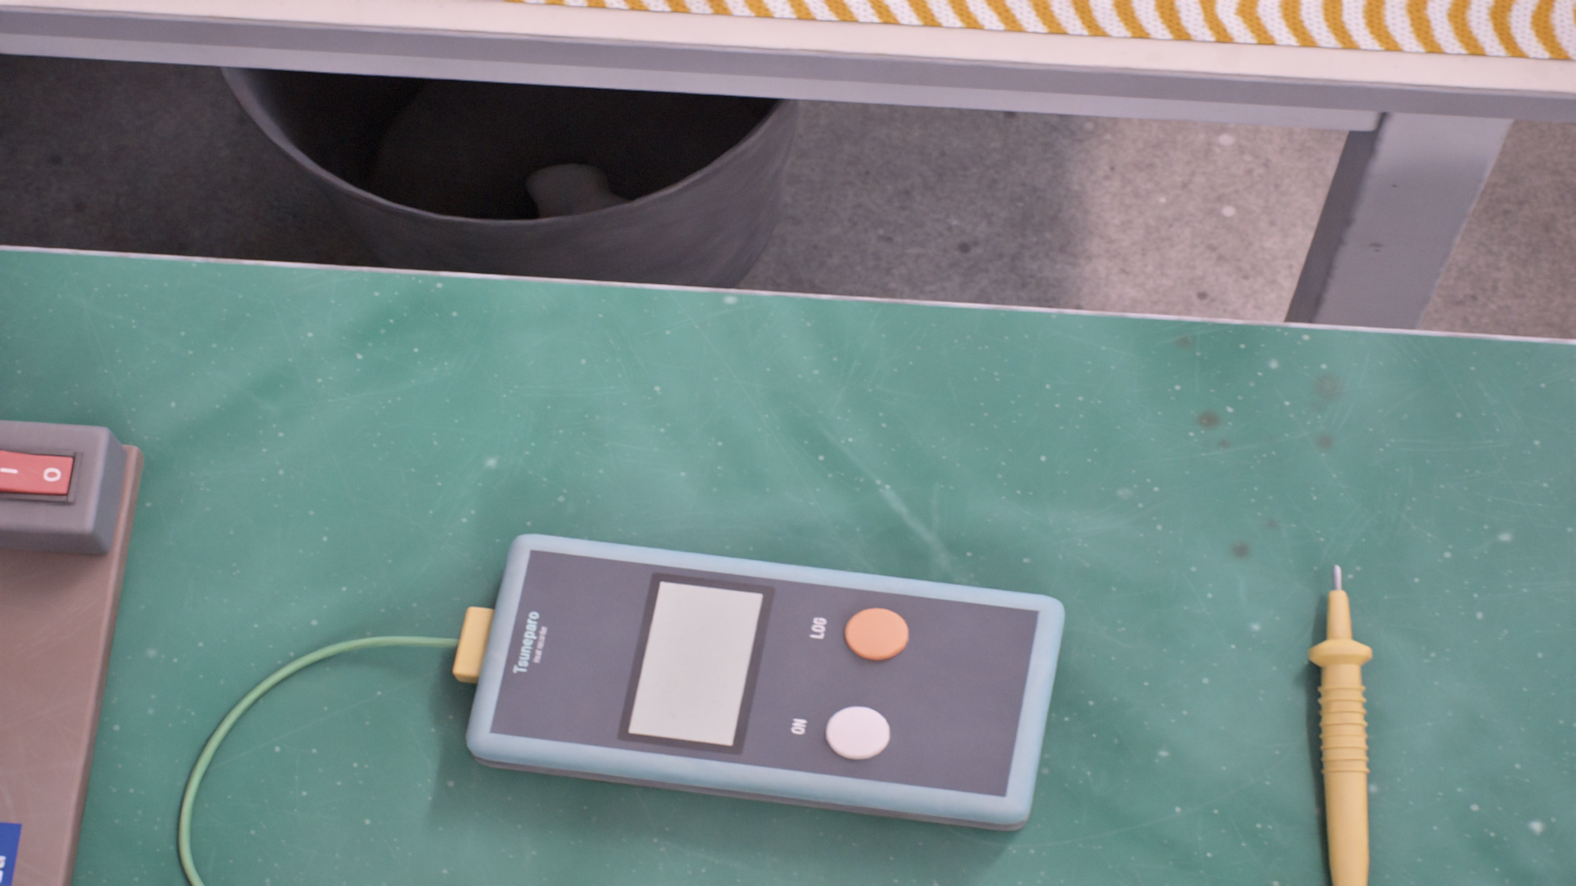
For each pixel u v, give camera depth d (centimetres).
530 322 116.5
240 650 113.4
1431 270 140.3
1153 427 114.7
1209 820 110.7
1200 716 111.7
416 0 121.3
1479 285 195.7
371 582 113.9
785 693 109.3
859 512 114.1
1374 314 146.3
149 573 114.3
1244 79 119.6
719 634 109.9
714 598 110.3
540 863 111.0
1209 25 119.9
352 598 113.8
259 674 113.1
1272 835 110.5
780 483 114.5
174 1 121.5
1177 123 199.2
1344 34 119.7
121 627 113.7
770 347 116.0
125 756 112.4
